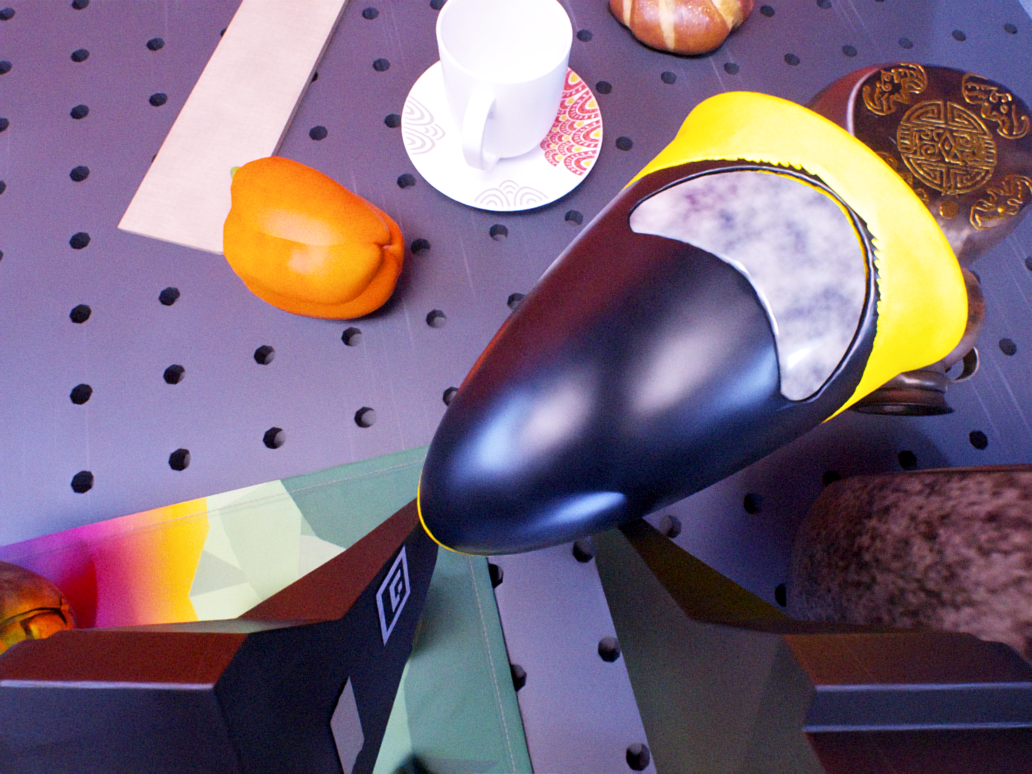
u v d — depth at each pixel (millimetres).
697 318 75
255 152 280
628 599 91
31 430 235
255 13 308
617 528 96
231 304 259
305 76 296
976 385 270
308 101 297
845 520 147
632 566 88
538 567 232
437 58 311
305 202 194
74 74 293
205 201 270
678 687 71
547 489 81
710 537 240
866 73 236
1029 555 97
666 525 252
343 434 243
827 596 141
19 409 238
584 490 80
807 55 330
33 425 236
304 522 228
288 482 233
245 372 249
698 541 239
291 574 222
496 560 231
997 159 230
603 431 78
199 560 221
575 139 286
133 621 213
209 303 258
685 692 69
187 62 300
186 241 262
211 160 277
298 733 57
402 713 210
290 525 228
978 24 348
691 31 299
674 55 323
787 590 179
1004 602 97
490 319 264
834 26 339
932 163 227
